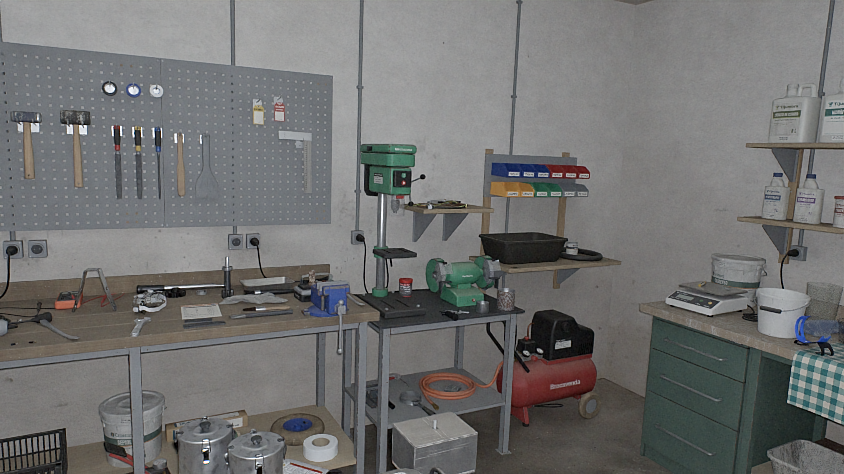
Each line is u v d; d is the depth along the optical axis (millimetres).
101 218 2503
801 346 2351
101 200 2493
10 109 2298
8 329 2041
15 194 2347
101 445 2611
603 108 3819
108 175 2492
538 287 3782
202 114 2632
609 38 3756
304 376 3103
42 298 2450
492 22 3328
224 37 2671
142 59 2488
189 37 2603
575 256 3428
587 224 3903
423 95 3190
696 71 3437
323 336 3046
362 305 2542
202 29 2623
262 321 2250
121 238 2593
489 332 3370
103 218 2507
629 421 3500
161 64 2525
